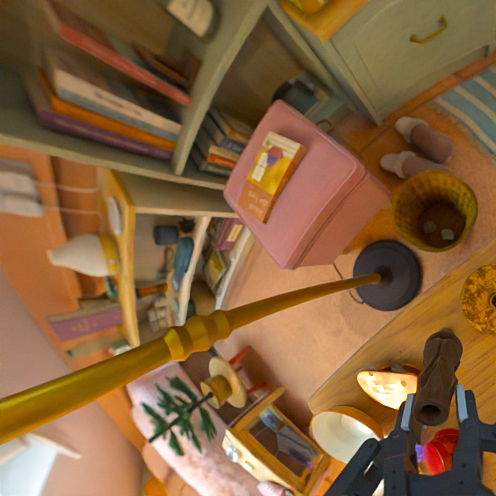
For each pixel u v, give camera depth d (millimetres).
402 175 545
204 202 342
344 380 324
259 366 1016
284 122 233
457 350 201
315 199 329
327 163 293
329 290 384
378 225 657
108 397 408
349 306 805
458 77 357
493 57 296
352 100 377
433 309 259
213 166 279
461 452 99
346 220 458
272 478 760
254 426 1071
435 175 398
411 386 283
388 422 353
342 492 94
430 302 256
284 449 1071
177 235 379
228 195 313
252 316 208
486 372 291
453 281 242
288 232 359
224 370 774
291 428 1015
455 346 202
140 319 458
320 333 873
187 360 807
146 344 81
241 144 292
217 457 710
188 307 687
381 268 669
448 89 388
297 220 348
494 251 221
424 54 239
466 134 479
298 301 298
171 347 103
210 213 367
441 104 417
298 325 867
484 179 554
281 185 300
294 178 303
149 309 487
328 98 350
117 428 518
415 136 458
